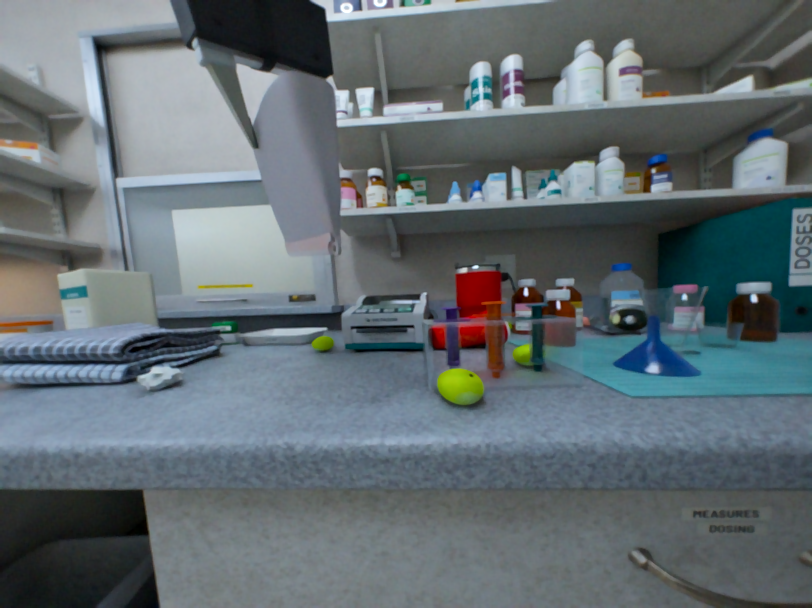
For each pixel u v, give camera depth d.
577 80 0.542
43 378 0.275
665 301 0.668
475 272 0.490
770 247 0.465
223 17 0.213
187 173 0.775
